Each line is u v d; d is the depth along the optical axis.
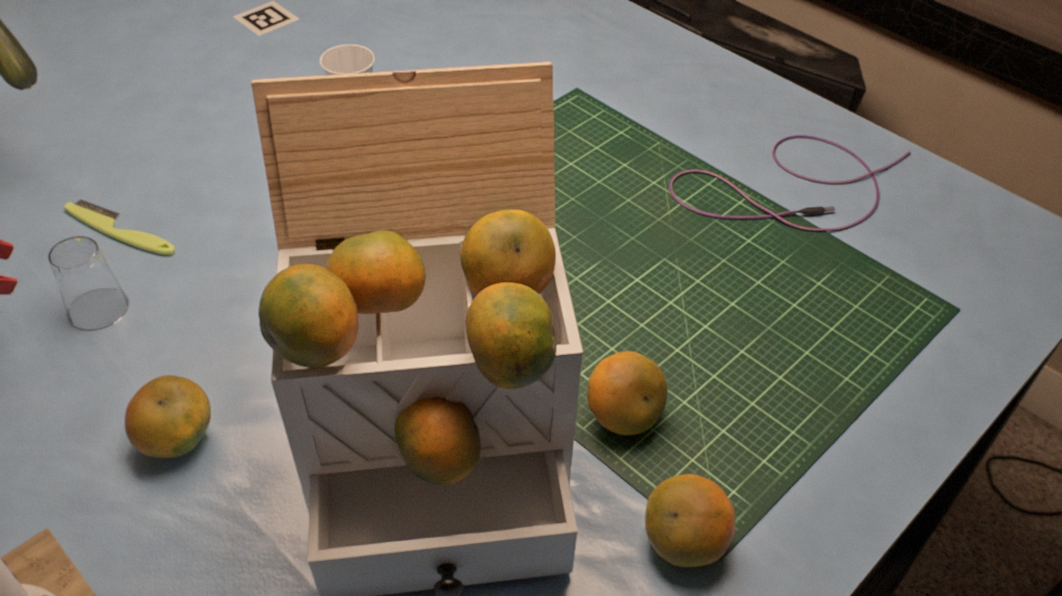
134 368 0.997
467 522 0.859
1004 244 1.163
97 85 1.348
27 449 0.924
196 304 1.062
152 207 1.172
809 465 0.931
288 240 0.811
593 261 1.121
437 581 0.783
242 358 1.010
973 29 1.755
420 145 0.785
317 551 0.768
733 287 1.097
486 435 0.806
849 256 1.138
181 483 0.902
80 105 1.314
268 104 0.753
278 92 0.753
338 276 0.730
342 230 0.809
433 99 0.769
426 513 0.865
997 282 1.117
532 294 0.712
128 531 0.866
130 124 1.287
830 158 1.273
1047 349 1.047
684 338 1.041
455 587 0.778
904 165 1.266
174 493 0.895
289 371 0.723
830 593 0.841
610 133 1.295
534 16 1.507
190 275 1.093
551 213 0.831
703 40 1.470
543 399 0.780
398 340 0.905
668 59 1.430
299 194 0.790
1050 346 1.050
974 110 1.876
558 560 0.817
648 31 1.484
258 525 0.874
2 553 0.848
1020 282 1.118
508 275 0.761
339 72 1.269
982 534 1.905
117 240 1.130
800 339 1.044
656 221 1.173
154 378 0.915
